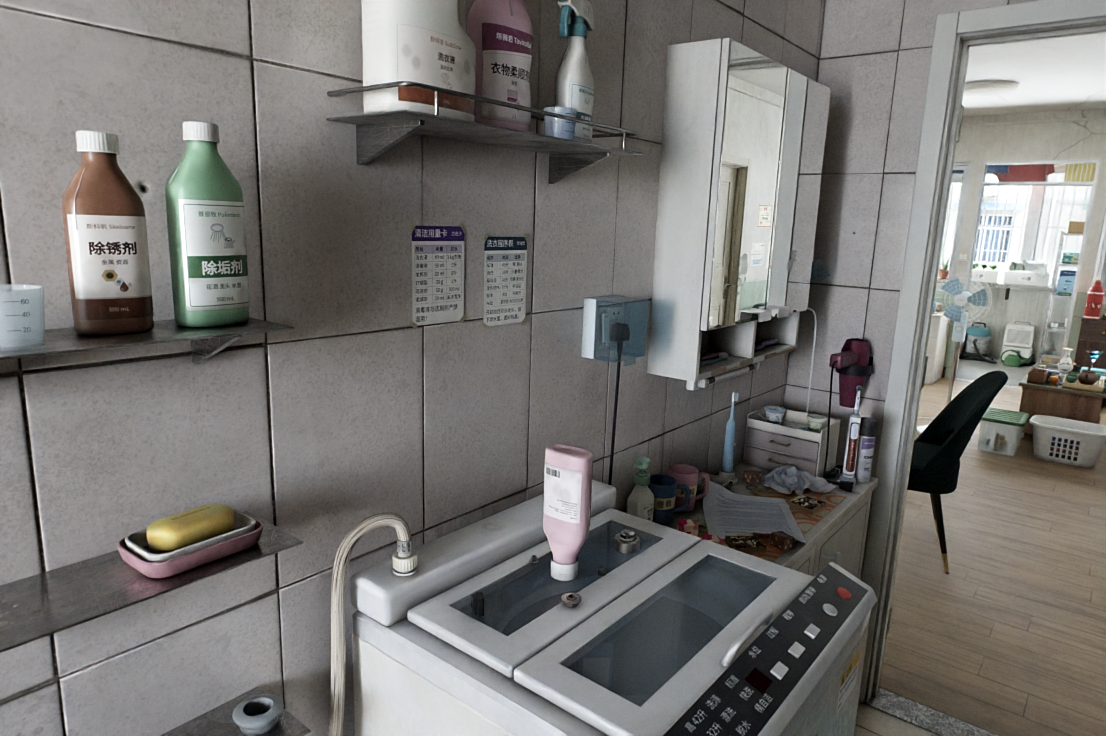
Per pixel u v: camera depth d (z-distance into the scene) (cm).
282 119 85.5
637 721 75.5
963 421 308.3
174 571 72.4
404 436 108.2
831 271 219.0
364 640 97.1
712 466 197.9
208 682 89.2
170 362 79.7
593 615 95.4
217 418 84.9
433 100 88.4
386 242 100.1
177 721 86.8
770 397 224.2
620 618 95.0
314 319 93.0
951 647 264.1
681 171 149.7
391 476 107.4
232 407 86.2
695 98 145.5
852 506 183.2
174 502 82.4
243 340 85.9
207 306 73.4
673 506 164.6
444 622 92.3
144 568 71.4
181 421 81.7
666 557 112.6
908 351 207.2
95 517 76.1
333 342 95.9
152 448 79.6
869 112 206.1
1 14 63.6
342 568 93.2
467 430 118.8
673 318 155.7
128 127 72.8
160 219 76.5
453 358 113.8
